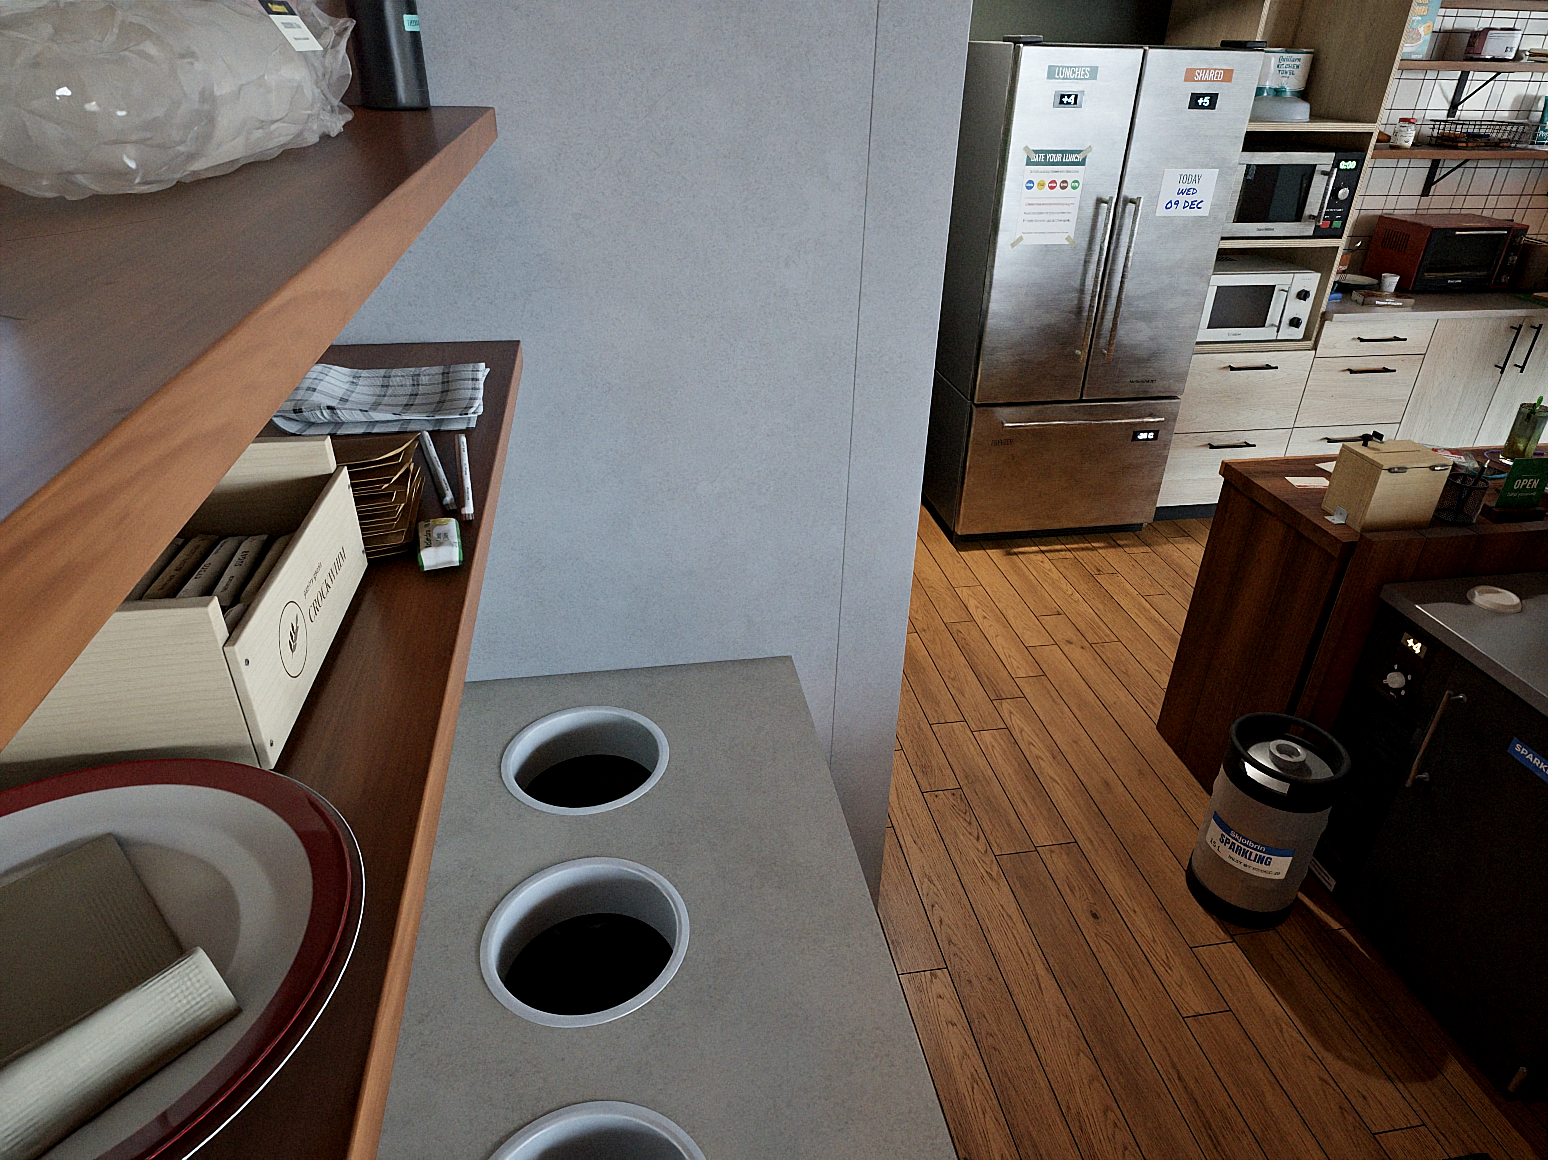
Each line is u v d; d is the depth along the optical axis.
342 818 0.475
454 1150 0.902
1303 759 2.082
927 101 1.239
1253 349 3.721
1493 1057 1.845
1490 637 1.849
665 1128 0.922
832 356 1.385
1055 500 3.775
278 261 0.385
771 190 1.259
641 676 1.570
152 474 0.240
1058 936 2.191
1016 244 3.244
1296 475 2.373
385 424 0.998
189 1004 0.376
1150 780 2.661
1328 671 2.138
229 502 0.681
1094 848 2.432
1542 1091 1.816
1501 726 1.781
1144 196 3.240
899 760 2.712
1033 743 2.790
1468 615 1.919
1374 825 2.118
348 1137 0.364
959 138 3.481
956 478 3.746
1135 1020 2.007
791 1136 0.920
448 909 1.148
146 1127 0.339
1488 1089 1.890
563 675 1.567
